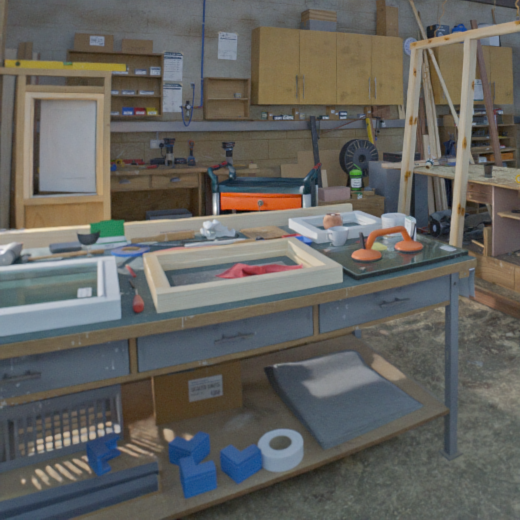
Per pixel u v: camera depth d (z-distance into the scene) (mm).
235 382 1799
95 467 1372
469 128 3951
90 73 3128
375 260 1759
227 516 1467
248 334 1384
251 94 5354
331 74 5592
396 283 1653
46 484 1307
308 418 1703
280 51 5282
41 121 3168
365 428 1663
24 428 1386
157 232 2297
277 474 1428
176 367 1298
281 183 3629
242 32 5388
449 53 6538
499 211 3897
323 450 1555
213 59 5193
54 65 3010
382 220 2203
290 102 5303
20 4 4202
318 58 5519
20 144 2863
